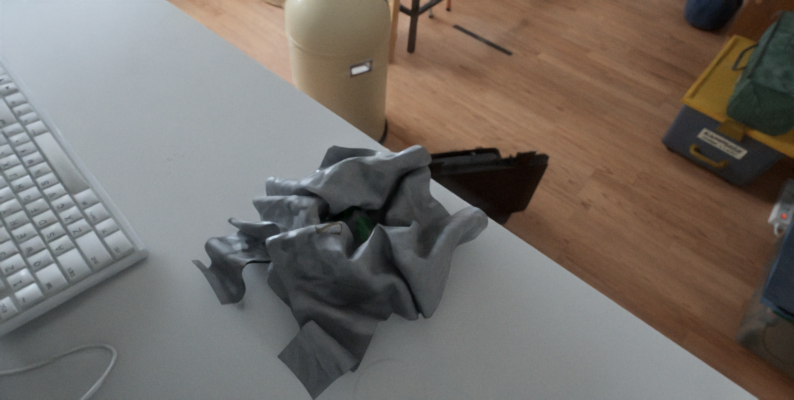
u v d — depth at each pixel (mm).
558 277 442
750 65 1812
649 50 2535
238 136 538
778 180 2005
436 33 2566
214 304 415
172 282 426
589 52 2507
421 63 2404
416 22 2315
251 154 522
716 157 1904
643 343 406
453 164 1397
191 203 479
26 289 390
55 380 373
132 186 490
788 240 1406
